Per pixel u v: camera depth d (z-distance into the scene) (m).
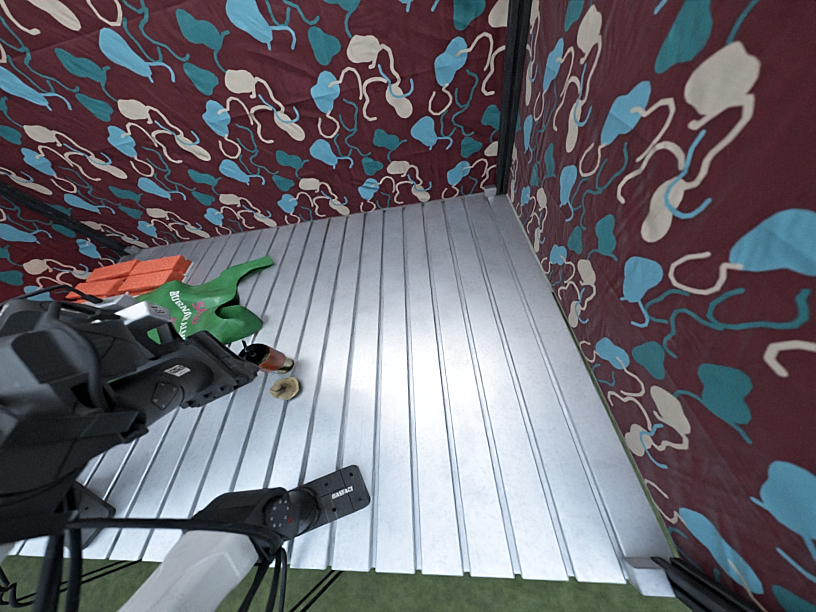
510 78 0.496
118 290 0.741
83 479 0.477
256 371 0.386
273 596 0.233
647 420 0.308
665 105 0.217
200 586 0.216
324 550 0.355
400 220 0.759
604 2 0.263
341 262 0.698
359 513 0.372
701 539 0.259
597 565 0.302
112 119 0.558
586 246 0.375
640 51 0.231
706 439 0.233
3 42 0.447
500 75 0.510
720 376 0.210
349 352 0.533
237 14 0.426
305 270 0.706
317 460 0.423
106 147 0.611
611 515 0.324
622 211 0.289
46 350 0.176
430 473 0.385
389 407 0.451
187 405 0.307
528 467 0.367
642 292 0.280
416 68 0.496
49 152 0.617
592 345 0.407
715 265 0.199
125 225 0.833
